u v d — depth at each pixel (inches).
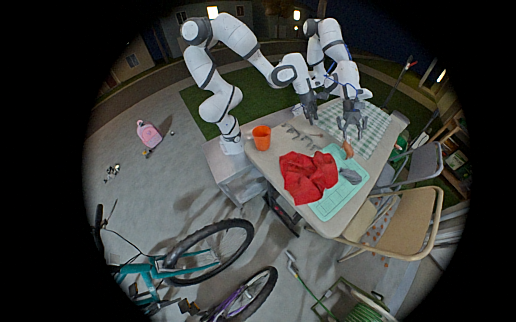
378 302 18.61
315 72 28.25
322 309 27.66
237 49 14.77
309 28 17.87
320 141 26.07
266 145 23.16
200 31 10.89
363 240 39.47
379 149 25.53
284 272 34.92
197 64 15.28
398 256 11.98
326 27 15.36
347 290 30.41
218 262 25.44
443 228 27.74
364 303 19.58
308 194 19.48
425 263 30.54
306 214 17.95
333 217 17.59
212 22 11.26
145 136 57.20
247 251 38.46
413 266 30.84
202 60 15.33
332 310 27.17
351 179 20.29
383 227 41.45
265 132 23.72
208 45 14.45
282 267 35.82
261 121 39.37
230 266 35.36
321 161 22.58
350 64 15.06
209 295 29.30
